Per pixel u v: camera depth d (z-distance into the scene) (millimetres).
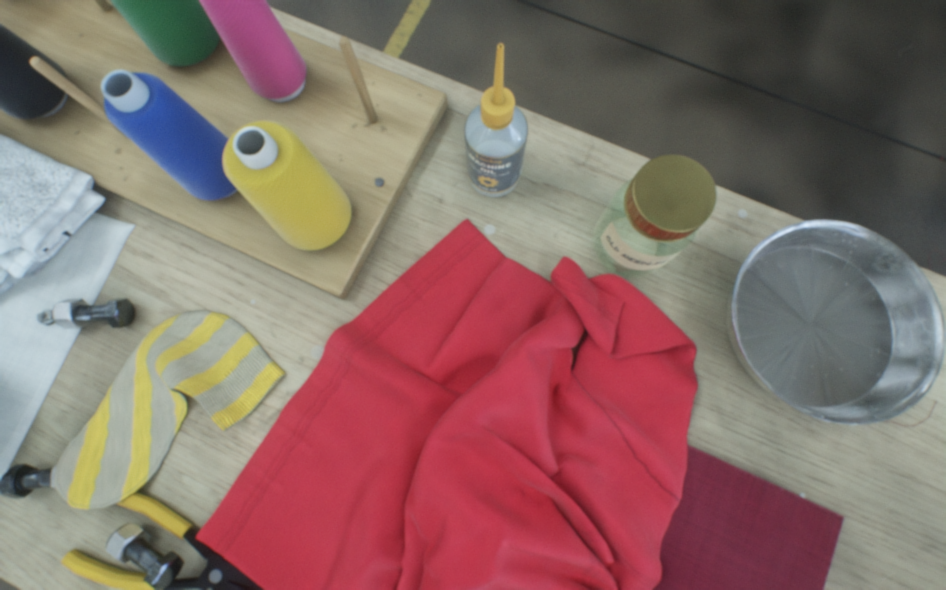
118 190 398
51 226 371
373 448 362
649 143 1295
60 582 352
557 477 349
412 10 1397
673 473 349
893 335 368
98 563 348
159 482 365
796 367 364
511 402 330
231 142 289
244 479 362
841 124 1298
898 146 1281
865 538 349
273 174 284
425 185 413
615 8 1387
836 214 1244
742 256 395
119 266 403
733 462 362
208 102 414
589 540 332
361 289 395
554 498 341
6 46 359
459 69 1353
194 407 377
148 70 421
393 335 384
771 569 342
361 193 393
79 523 360
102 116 376
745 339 369
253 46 350
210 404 361
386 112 409
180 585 342
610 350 358
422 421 358
